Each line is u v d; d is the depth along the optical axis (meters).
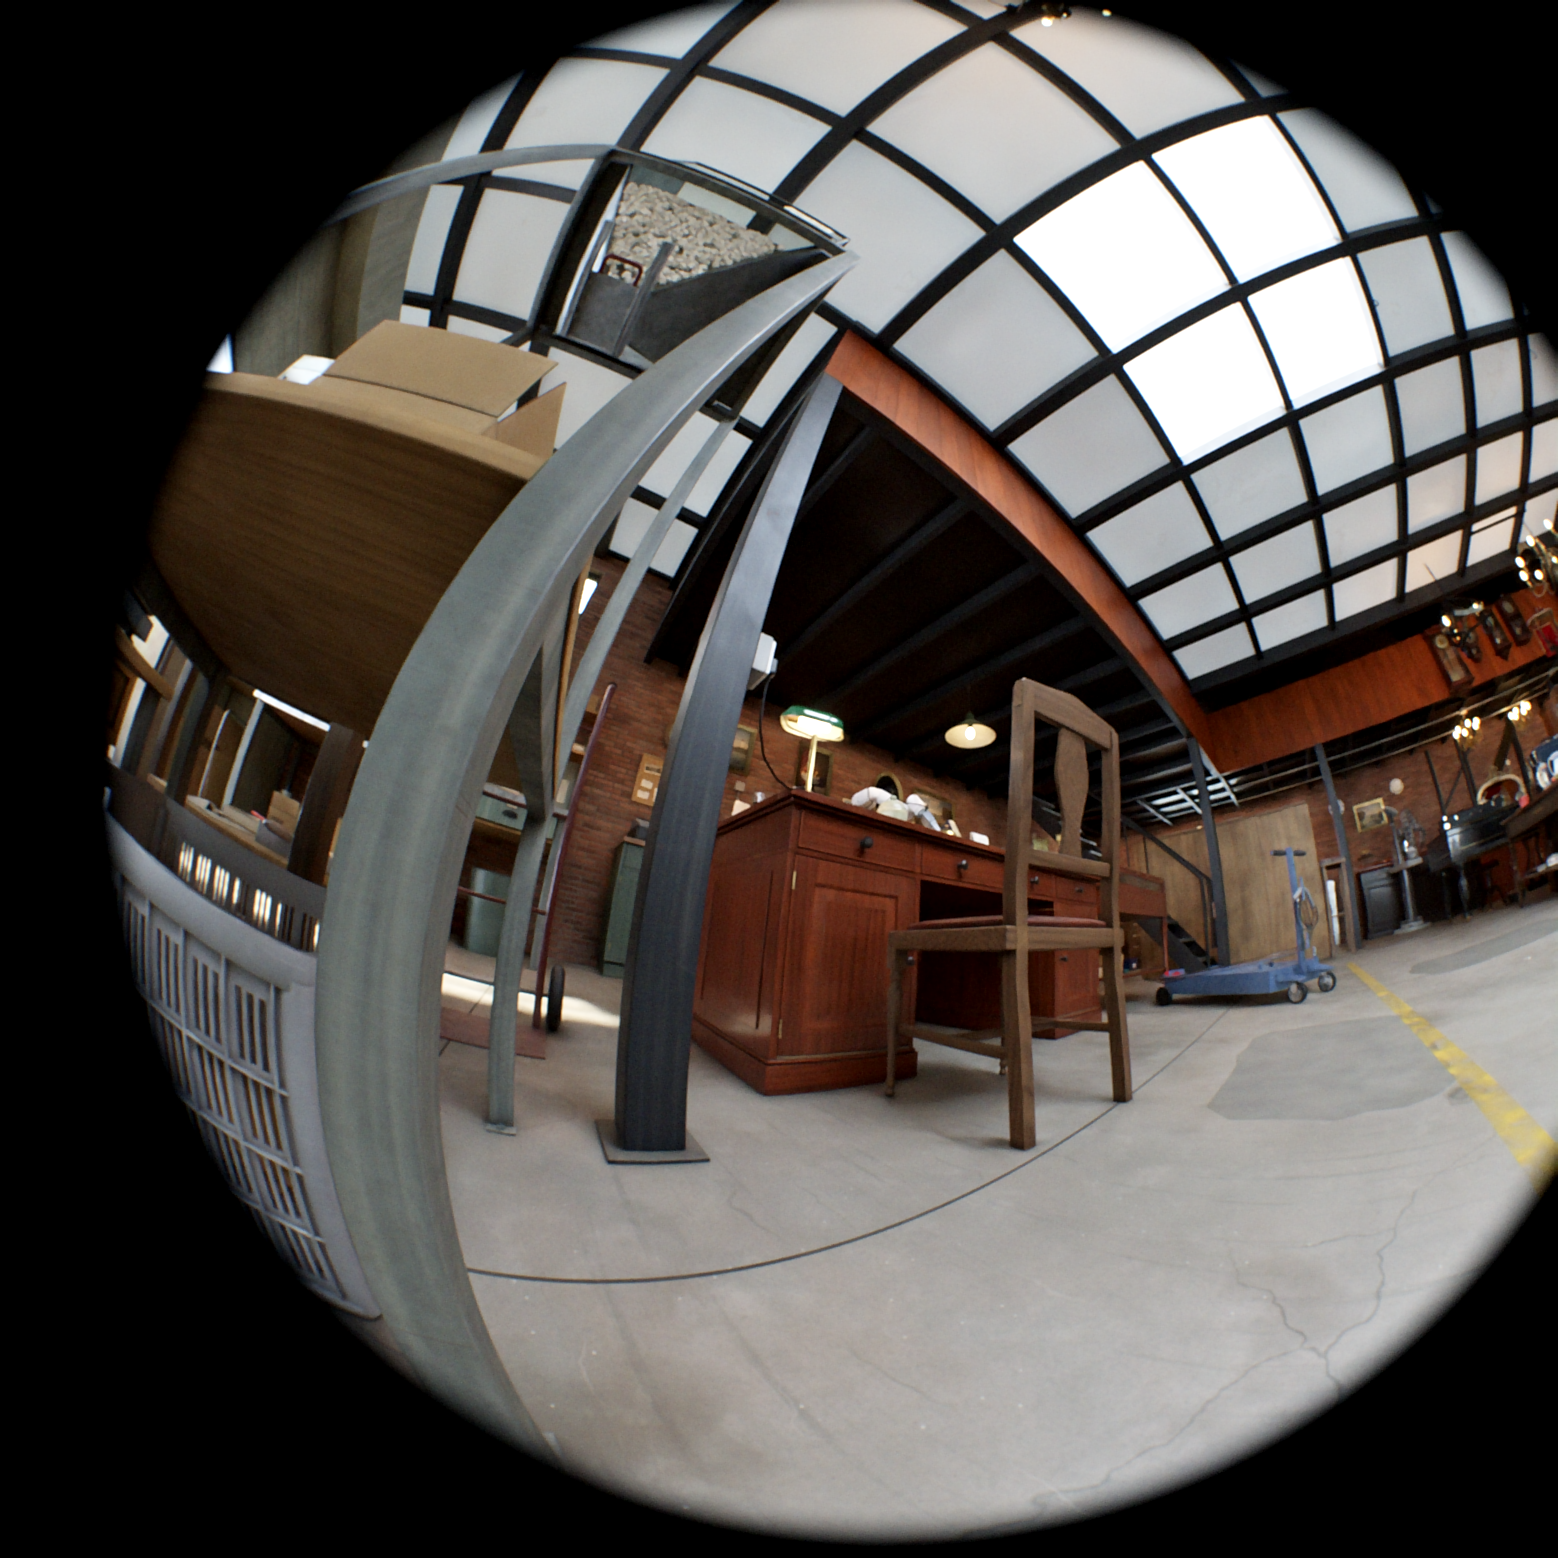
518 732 0.285
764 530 0.969
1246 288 1.023
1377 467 1.667
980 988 1.957
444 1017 0.660
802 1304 0.216
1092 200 0.914
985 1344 0.161
